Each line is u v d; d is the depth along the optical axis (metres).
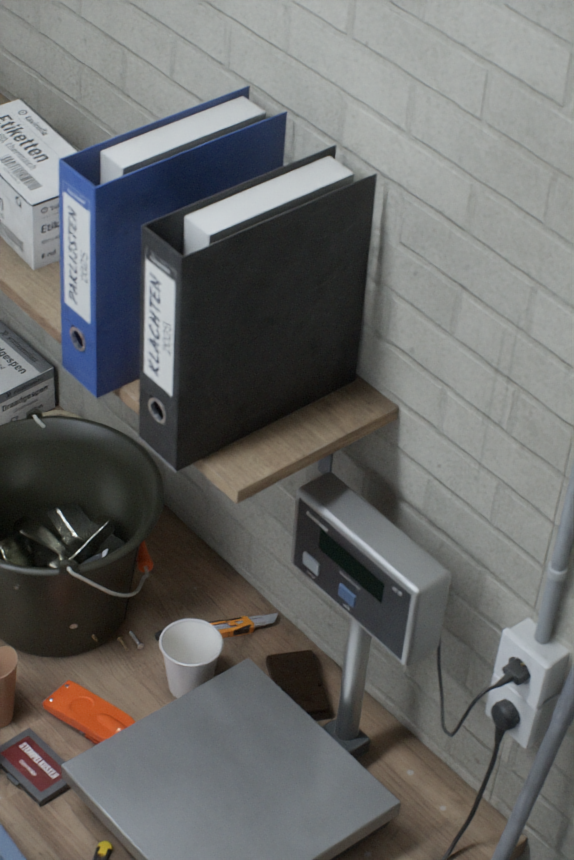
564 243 1.972
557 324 2.036
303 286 2.184
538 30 1.866
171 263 2.033
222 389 2.193
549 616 2.234
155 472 2.662
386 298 2.267
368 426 2.317
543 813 2.456
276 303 2.168
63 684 2.632
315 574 2.395
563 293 2.006
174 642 2.658
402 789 2.561
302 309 2.208
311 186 2.143
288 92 2.251
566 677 2.290
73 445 2.743
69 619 2.630
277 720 2.518
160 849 2.345
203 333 2.110
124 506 2.747
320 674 2.711
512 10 1.883
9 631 2.674
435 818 2.526
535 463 2.167
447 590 2.270
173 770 2.443
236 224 2.081
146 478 2.670
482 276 2.105
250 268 2.100
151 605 2.791
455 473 2.302
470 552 2.346
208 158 2.199
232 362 2.176
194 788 2.423
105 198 2.121
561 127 1.900
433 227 2.138
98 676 2.680
